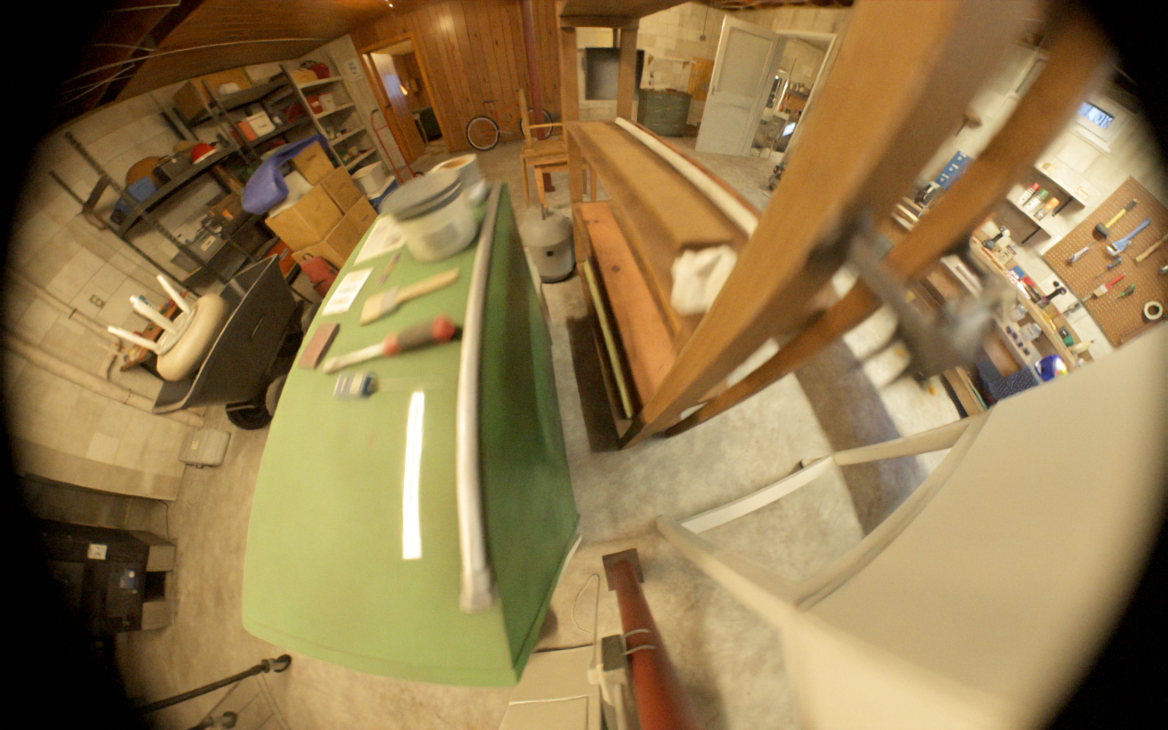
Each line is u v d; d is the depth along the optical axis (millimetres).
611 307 763
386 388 248
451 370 264
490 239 390
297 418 215
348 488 181
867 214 68
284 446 192
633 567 728
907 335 56
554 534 397
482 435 225
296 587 111
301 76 1288
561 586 717
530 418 451
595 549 801
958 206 91
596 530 842
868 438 968
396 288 328
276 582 106
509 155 3199
